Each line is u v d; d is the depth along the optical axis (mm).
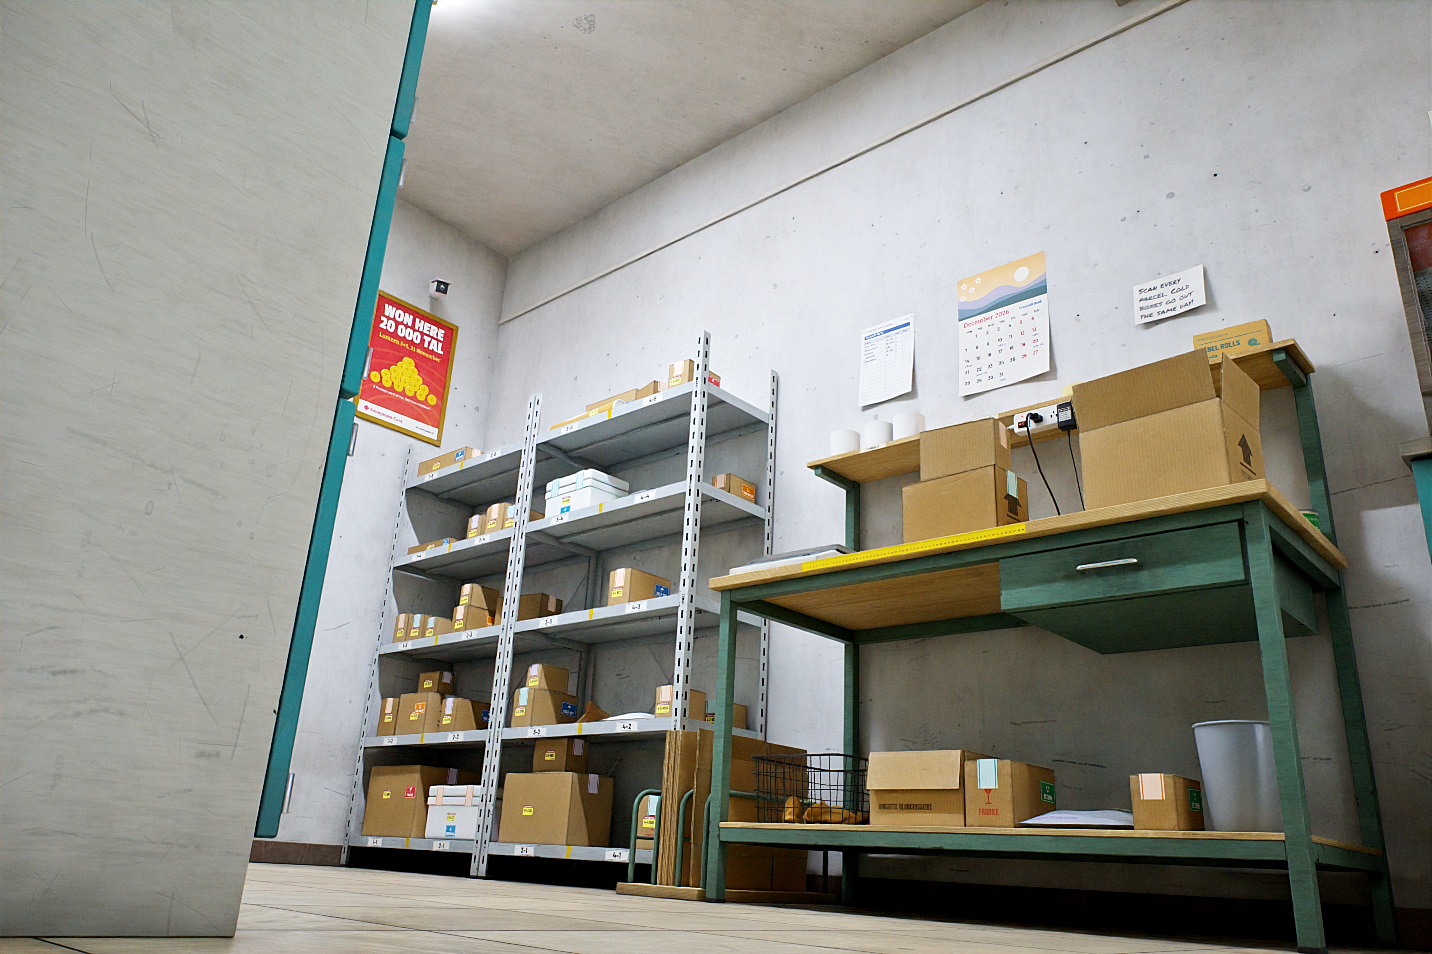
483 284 5286
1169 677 2597
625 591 3502
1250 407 2185
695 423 3455
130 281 938
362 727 4298
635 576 3524
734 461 3869
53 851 808
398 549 4591
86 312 905
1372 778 2214
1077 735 2710
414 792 3989
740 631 3580
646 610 3354
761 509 3611
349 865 4104
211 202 1010
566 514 3788
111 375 910
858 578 2553
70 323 893
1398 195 2178
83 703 844
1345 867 1951
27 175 890
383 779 4164
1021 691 2849
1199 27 3078
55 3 936
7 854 785
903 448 3115
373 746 4316
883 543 3305
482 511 4887
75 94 934
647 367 4387
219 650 932
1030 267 3234
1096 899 2549
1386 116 2637
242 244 1025
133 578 891
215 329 988
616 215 4884
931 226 3557
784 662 3434
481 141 4570
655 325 4435
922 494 2555
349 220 1123
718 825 2618
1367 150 2645
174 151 992
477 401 5112
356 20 1182
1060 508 2930
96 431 892
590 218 5029
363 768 4297
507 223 5153
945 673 3022
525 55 4064
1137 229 3023
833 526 3462
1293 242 2704
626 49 4004
